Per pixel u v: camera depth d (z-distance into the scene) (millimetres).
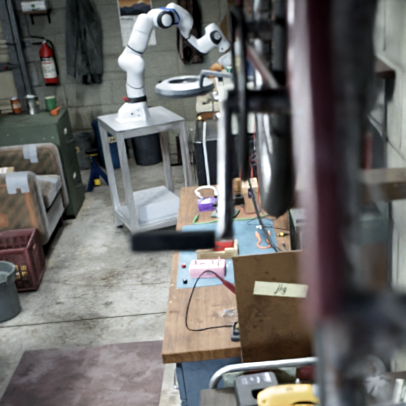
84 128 6477
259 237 2768
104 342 3683
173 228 5016
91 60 6047
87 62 6091
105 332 3774
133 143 6321
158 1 6022
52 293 4228
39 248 4453
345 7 473
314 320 305
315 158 309
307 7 315
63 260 4648
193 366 2118
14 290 3966
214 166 3884
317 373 592
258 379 1751
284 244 2699
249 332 2047
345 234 313
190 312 2291
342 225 310
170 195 4870
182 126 4544
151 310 3959
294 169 1042
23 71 6103
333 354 573
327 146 310
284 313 2028
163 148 4987
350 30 484
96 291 4214
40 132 4991
